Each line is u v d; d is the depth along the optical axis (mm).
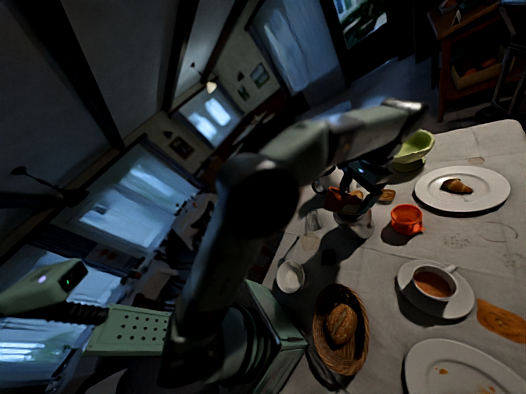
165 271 1981
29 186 1797
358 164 344
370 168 313
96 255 2631
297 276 596
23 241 2070
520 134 404
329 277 530
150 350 293
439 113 1282
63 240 2386
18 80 981
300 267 593
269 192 150
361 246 524
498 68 985
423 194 474
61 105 1397
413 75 2024
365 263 483
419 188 492
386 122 201
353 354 364
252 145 4245
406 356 313
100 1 1029
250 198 143
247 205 145
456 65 1258
